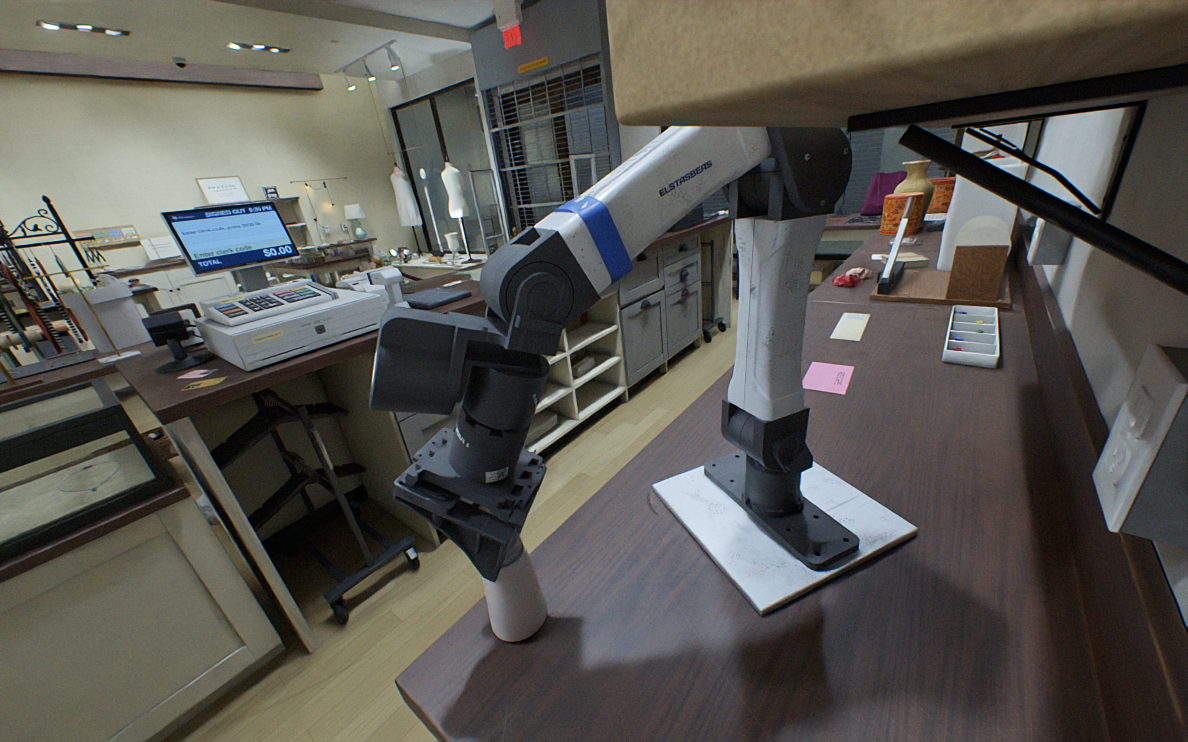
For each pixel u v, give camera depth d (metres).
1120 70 0.128
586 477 2.116
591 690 0.383
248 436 1.536
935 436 0.652
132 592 1.093
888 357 0.907
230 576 1.243
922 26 0.074
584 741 0.349
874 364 0.885
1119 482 0.303
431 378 0.291
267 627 1.341
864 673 0.371
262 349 1.215
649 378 3.018
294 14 4.286
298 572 1.764
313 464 1.926
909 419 0.699
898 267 1.364
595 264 0.309
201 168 5.974
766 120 0.153
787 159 0.335
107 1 3.631
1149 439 0.276
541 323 0.293
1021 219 1.606
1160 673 0.274
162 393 1.138
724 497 0.570
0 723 0.961
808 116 0.158
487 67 5.669
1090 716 0.328
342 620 1.490
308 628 1.414
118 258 5.524
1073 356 0.641
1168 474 0.276
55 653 1.008
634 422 2.530
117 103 5.304
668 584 0.472
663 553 0.510
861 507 0.528
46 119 4.924
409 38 5.302
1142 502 0.289
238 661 1.295
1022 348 0.877
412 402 0.293
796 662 0.385
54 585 0.983
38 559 0.941
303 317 1.279
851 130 0.186
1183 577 0.310
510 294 0.290
